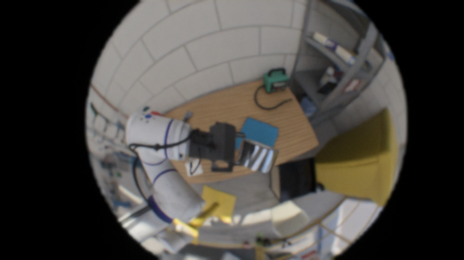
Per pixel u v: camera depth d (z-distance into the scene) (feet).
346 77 0.825
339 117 4.091
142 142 0.351
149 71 1.056
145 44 0.532
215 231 2.574
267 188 3.706
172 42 0.882
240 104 2.137
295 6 0.615
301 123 1.841
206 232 2.467
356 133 1.956
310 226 2.070
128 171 3.566
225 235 2.457
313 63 2.190
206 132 0.713
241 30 1.169
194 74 1.740
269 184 3.772
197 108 2.202
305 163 2.328
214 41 1.243
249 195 3.620
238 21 0.980
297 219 2.059
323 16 0.607
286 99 2.116
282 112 1.980
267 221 2.868
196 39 1.071
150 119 0.426
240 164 0.840
